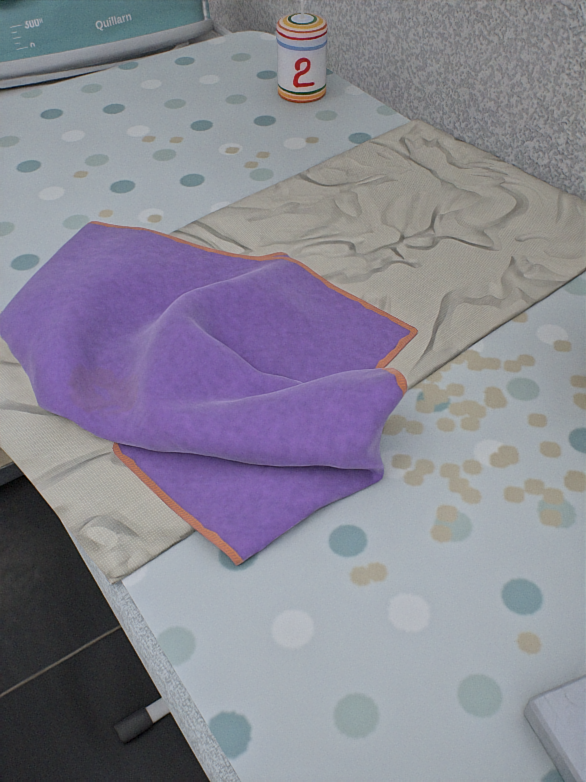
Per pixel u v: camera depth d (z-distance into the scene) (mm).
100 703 1194
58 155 595
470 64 620
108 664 1235
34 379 408
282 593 343
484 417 411
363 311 465
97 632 1272
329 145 601
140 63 700
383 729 303
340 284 484
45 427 406
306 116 632
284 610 338
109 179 571
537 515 369
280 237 517
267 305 448
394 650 325
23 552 1376
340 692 313
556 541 360
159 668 324
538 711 295
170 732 1163
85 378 408
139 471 385
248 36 737
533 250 506
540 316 465
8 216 541
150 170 579
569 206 538
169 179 571
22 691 1207
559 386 426
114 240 493
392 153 587
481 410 415
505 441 400
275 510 363
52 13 679
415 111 697
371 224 527
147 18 713
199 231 522
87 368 413
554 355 442
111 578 347
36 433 404
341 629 331
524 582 346
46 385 401
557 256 502
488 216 532
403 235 518
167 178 571
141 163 586
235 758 296
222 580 348
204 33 750
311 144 602
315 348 442
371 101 648
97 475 385
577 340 451
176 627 333
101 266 463
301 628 332
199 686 315
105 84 673
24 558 1367
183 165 583
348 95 656
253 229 523
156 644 330
